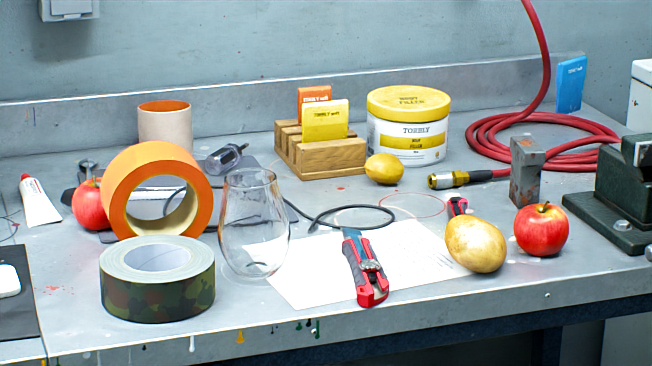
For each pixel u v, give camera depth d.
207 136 2.000
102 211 1.627
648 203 1.622
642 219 1.632
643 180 1.622
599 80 2.240
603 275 1.565
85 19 1.900
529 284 1.533
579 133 2.043
